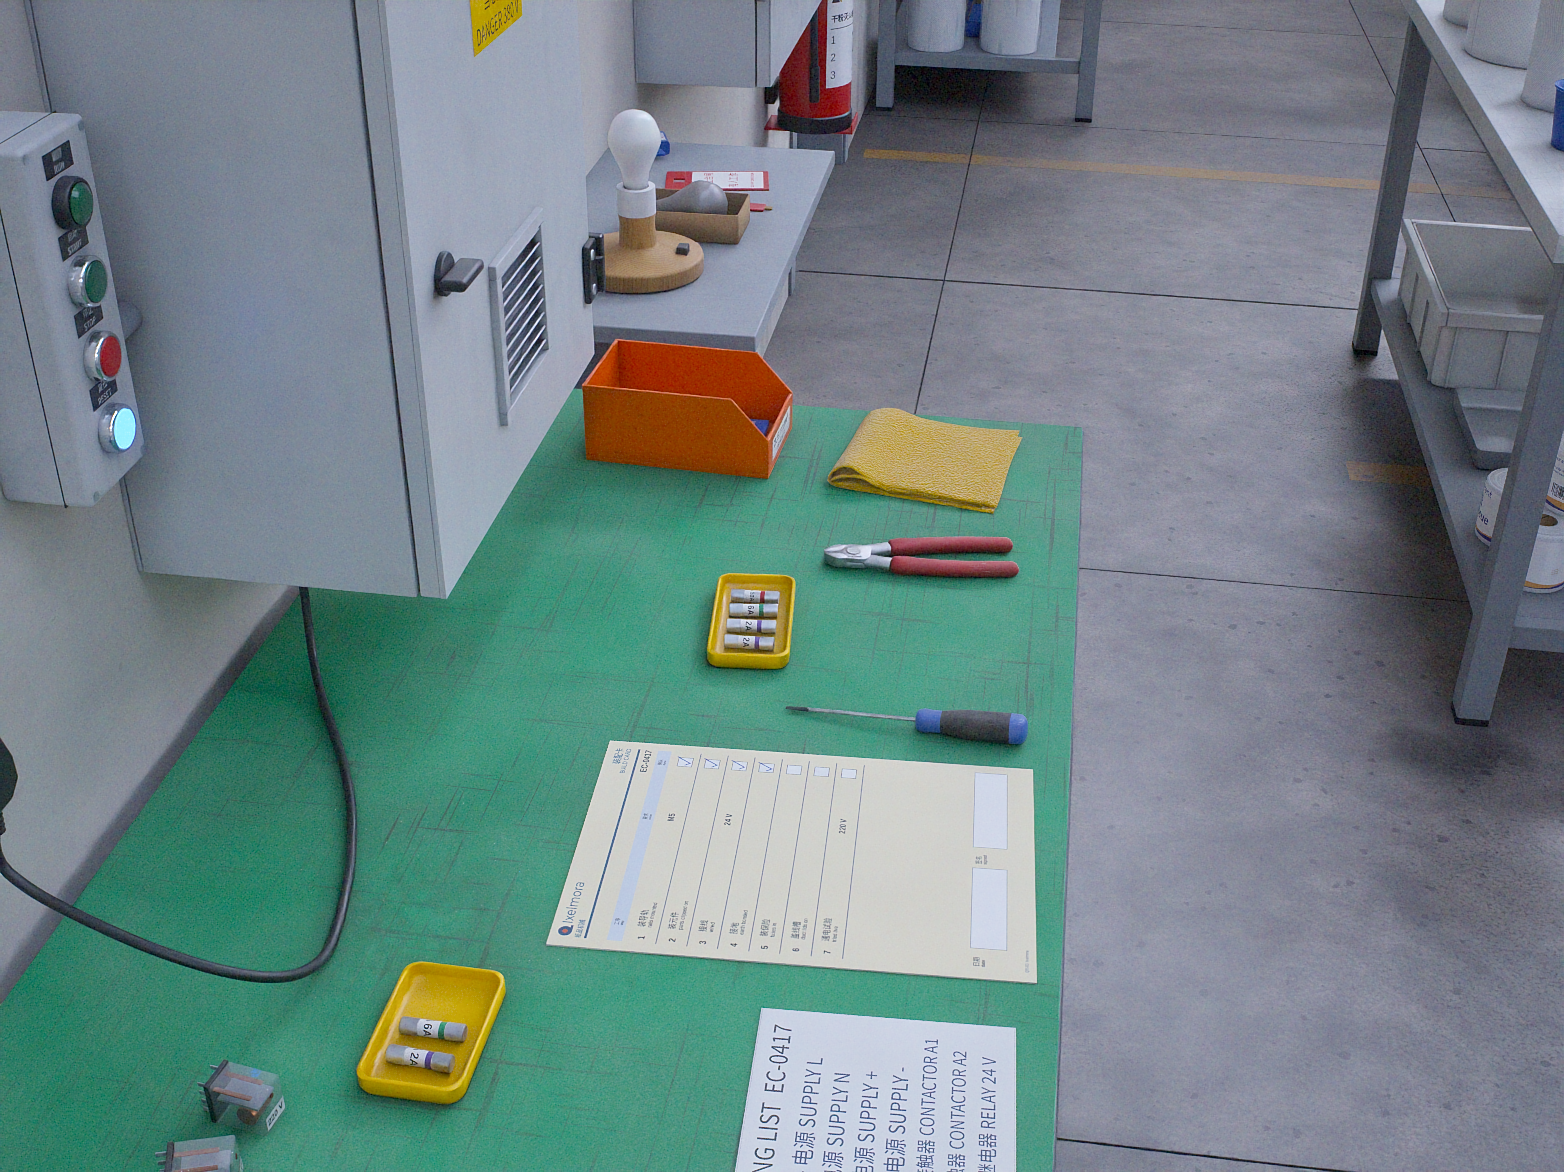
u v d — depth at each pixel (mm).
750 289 1960
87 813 1173
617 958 1084
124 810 1224
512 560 1484
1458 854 2477
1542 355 2428
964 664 1357
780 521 1542
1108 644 2927
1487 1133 2050
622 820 1194
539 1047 1021
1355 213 4694
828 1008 1049
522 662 1356
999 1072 1005
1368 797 2586
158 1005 1046
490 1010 1026
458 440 1181
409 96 1033
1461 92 2940
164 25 1008
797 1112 979
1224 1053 2160
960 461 1623
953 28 5306
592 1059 1014
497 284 1215
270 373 1116
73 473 1025
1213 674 2855
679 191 2086
